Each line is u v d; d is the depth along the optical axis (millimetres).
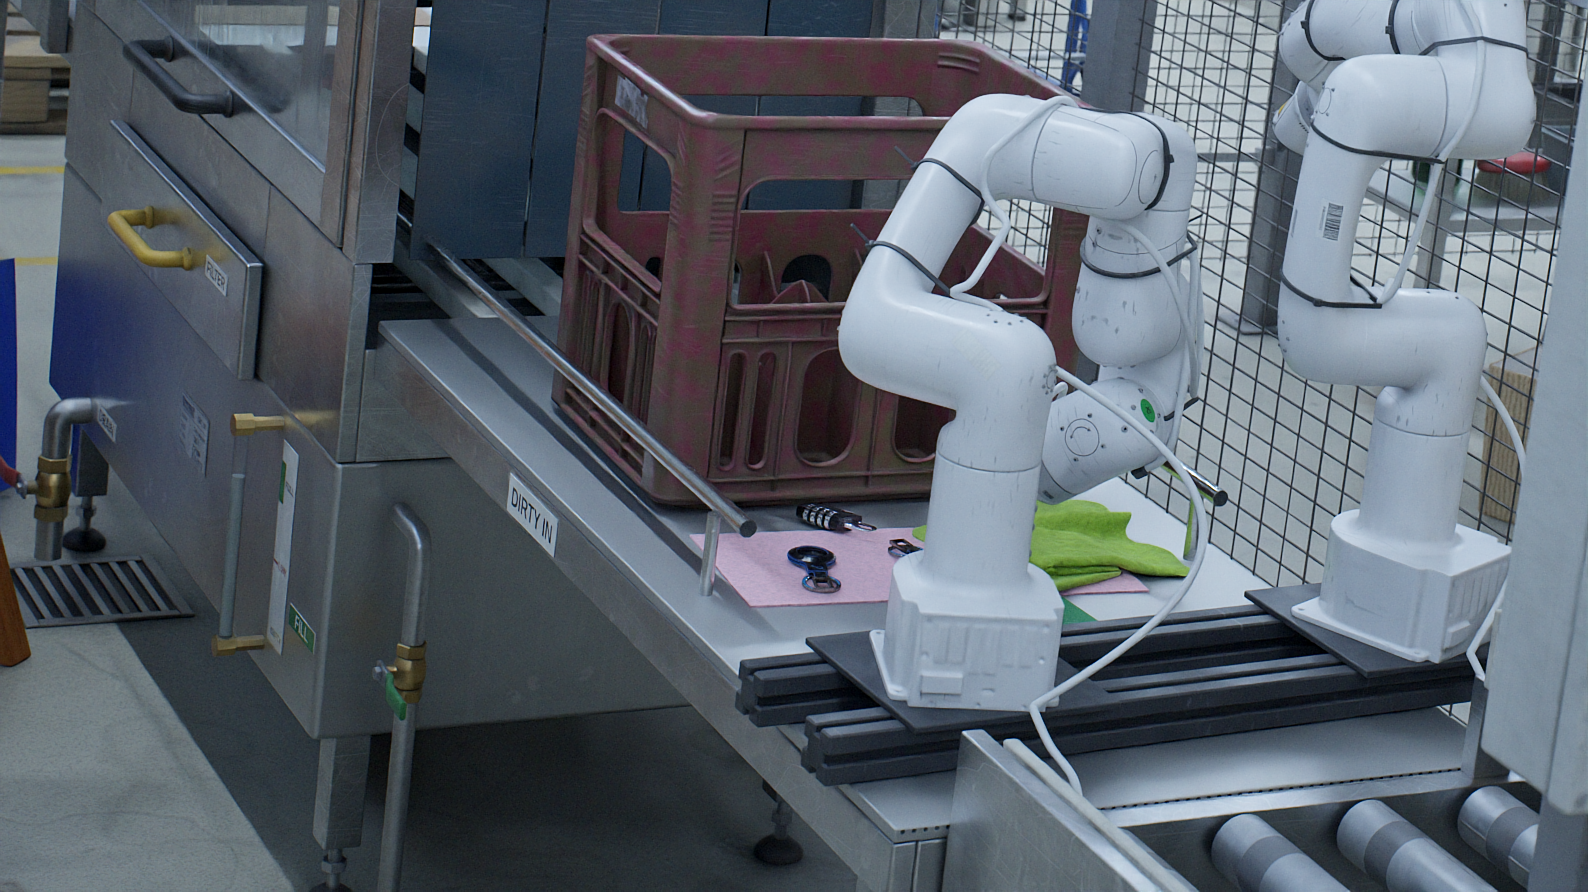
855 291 2833
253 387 3920
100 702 4247
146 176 4208
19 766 4057
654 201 3804
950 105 3591
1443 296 3018
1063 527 3295
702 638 2973
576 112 3738
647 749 4317
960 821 2668
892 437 3324
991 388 2770
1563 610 2171
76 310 4555
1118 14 4429
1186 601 3195
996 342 2776
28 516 4775
